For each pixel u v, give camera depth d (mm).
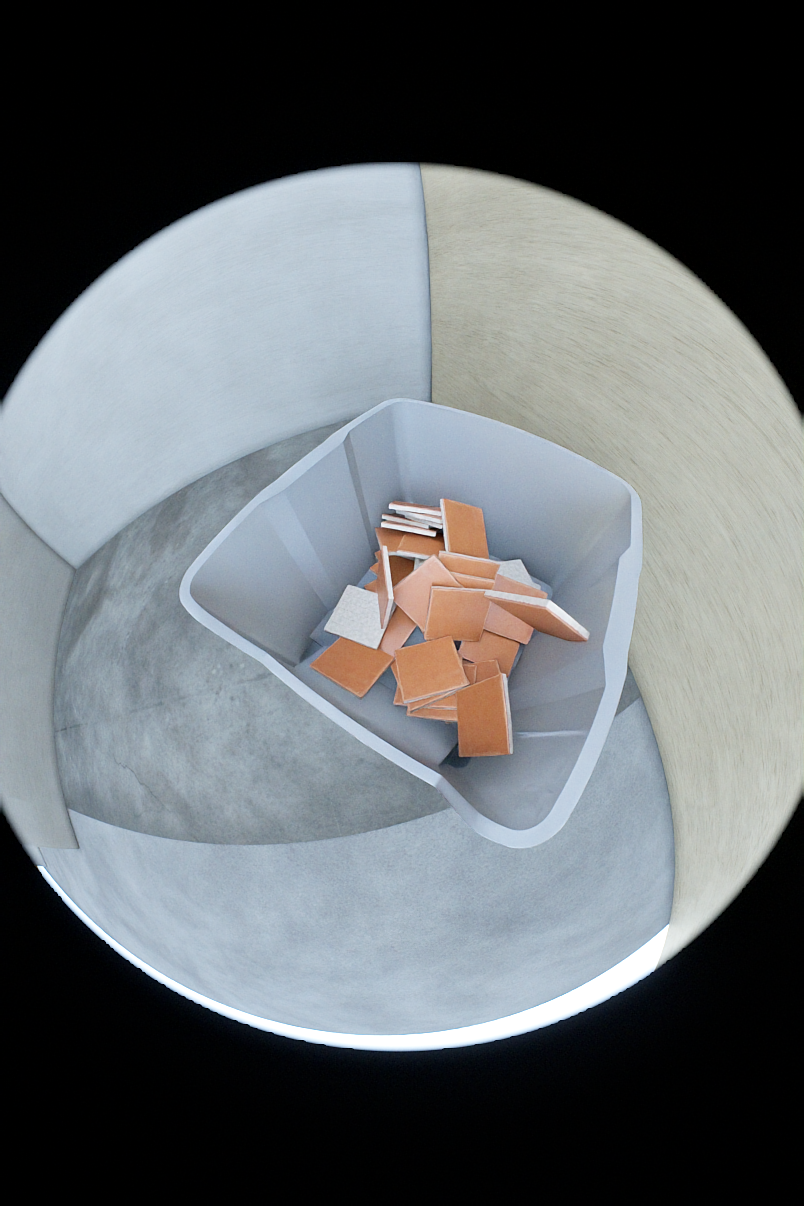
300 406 803
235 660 527
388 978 175
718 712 215
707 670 249
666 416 197
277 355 591
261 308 410
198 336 392
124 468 621
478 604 427
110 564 729
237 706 483
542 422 474
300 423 867
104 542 804
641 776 352
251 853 345
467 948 222
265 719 471
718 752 196
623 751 387
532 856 324
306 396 776
